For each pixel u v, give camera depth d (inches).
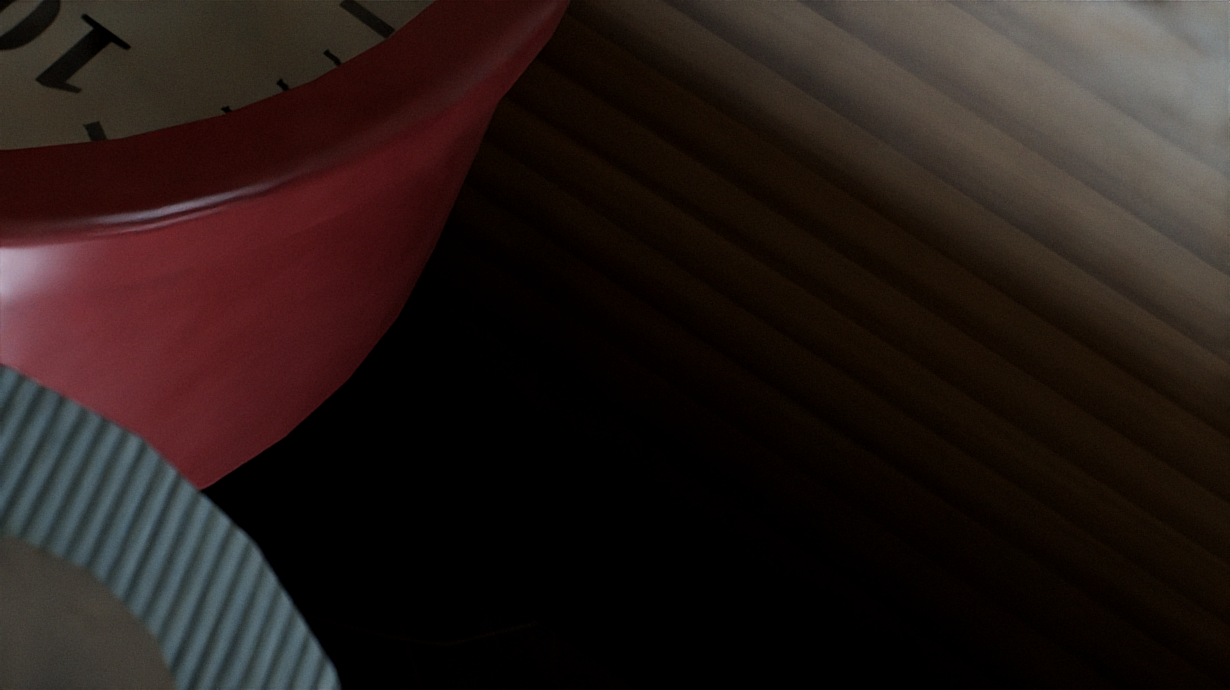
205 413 8.89
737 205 12.14
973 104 11.22
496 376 13.51
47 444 2.21
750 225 12.17
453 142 8.85
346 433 13.00
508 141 12.56
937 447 12.40
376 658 10.81
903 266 11.89
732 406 12.86
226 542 2.27
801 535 13.14
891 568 12.99
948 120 11.33
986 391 12.08
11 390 2.22
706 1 11.56
